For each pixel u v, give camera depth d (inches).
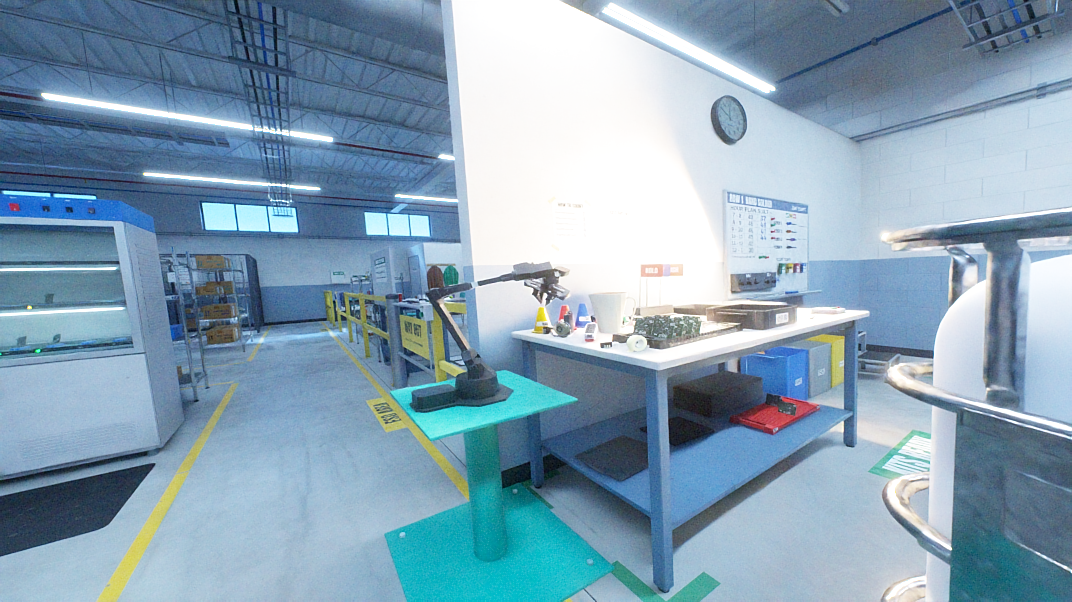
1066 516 11.09
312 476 64.89
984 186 115.03
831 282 128.04
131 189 285.31
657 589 38.89
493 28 54.67
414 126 237.64
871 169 136.52
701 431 59.98
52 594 41.33
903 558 41.72
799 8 143.46
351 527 50.79
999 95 110.89
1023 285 12.29
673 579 38.64
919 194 126.93
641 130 72.88
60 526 53.05
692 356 36.92
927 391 14.98
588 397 67.96
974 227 12.75
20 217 64.00
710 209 86.78
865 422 78.31
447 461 68.32
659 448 36.64
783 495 54.18
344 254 367.61
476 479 42.39
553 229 62.05
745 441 56.62
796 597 37.30
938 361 16.19
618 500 54.53
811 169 115.78
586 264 66.42
